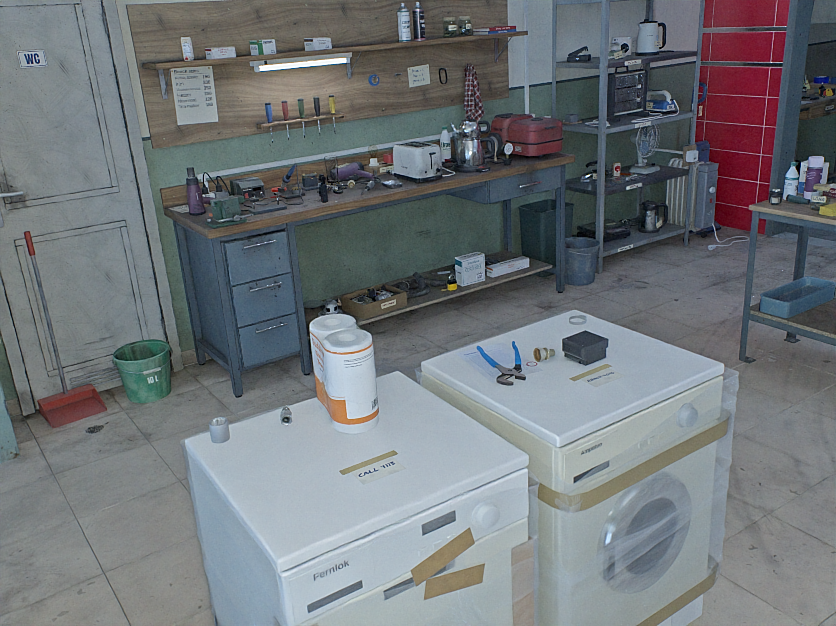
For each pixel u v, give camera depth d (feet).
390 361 14.173
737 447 10.930
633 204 20.274
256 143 14.171
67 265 12.818
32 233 12.410
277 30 13.776
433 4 15.378
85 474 11.244
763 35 18.724
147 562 9.354
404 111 15.633
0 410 11.422
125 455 11.662
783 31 18.324
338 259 15.756
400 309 14.906
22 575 9.291
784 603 8.182
